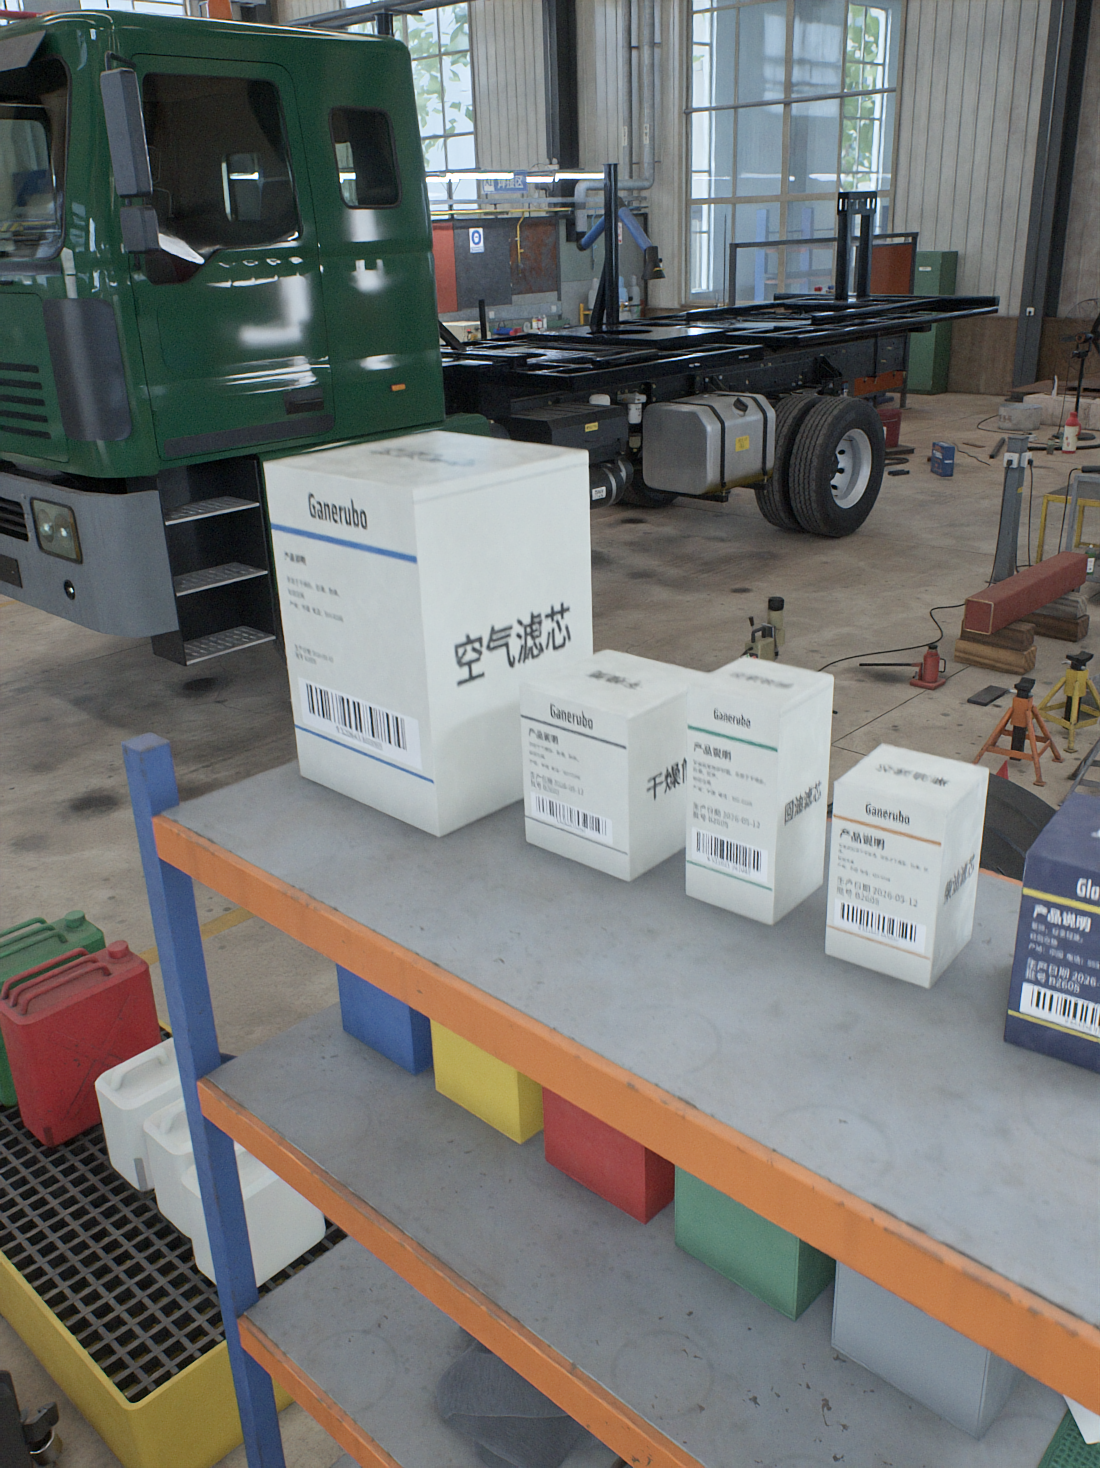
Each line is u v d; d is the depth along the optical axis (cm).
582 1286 125.8
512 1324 121.9
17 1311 278.8
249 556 596.5
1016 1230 81.8
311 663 144.4
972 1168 87.2
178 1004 155.2
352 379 599.3
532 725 128.9
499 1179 140.2
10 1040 297.3
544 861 131.0
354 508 130.0
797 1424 110.7
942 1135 90.4
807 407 946.1
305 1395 164.0
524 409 794.3
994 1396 108.8
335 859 133.0
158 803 145.0
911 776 107.1
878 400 1619.7
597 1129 133.9
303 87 552.1
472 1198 137.6
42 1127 301.1
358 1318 172.7
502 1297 124.8
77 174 493.8
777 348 973.1
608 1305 123.4
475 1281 126.8
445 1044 150.3
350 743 143.6
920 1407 111.8
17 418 563.7
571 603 143.7
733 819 116.7
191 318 532.1
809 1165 88.0
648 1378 115.5
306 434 587.6
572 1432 154.7
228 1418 256.0
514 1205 136.4
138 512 534.8
